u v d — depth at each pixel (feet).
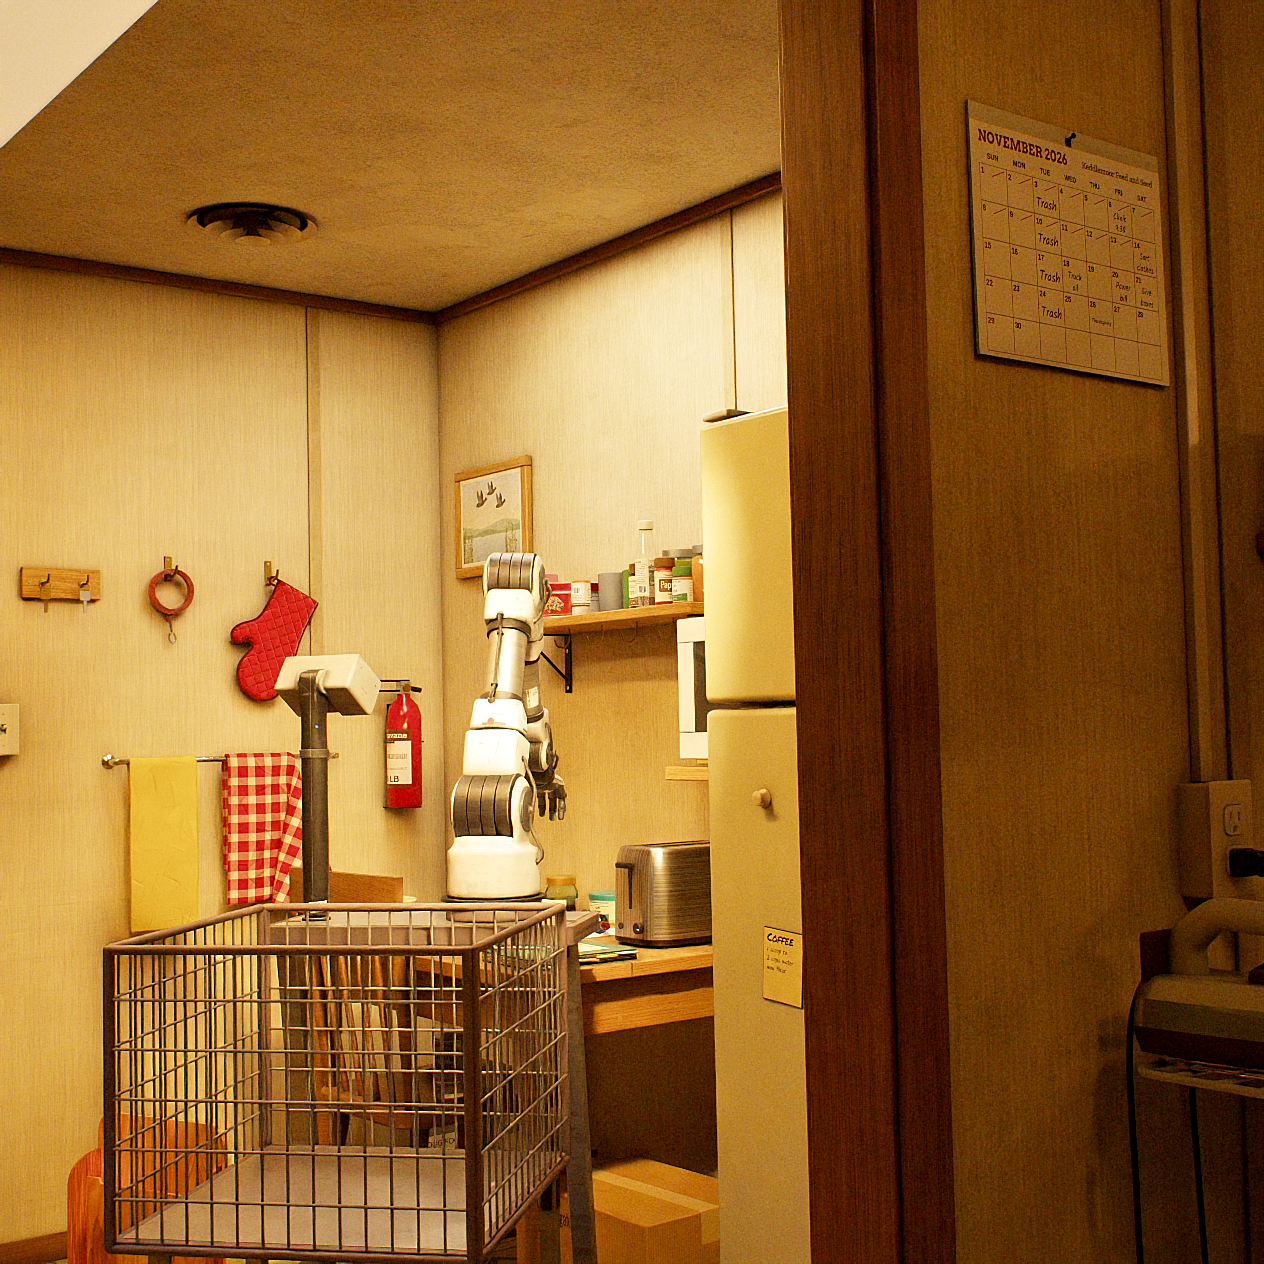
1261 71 5.977
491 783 9.118
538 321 13.692
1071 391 5.234
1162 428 5.508
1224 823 5.366
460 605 14.594
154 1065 7.731
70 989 12.714
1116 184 5.406
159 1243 7.202
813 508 4.880
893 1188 4.591
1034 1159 4.935
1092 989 5.137
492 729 9.259
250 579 13.777
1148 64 5.572
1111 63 5.450
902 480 4.700
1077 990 5.094
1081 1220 5.047
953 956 4.775
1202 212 5.711
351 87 9.682
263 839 13.482
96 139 10.428
